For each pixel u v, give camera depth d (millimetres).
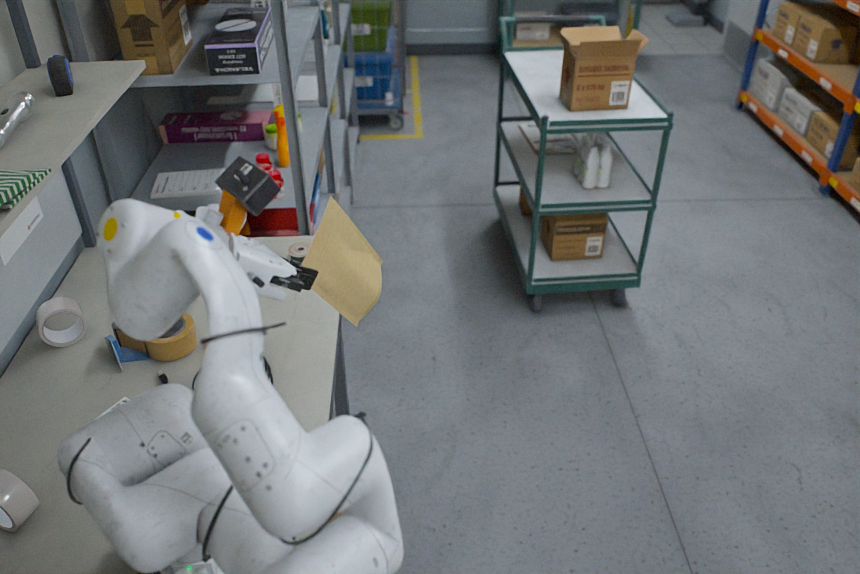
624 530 2122
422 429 2460
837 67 3895
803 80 4303
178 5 1942
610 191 2756
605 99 2543
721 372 2687
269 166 2142
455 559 2047
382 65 4312
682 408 2534
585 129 2470
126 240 737
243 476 655
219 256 708
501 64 3138
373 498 727
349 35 4005
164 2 1813
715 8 6394
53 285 1670
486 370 2703
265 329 712
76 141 1213
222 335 671
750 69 4644
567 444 2401
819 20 3949
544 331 2891
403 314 2985
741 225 3571
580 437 2427
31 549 1081
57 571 1050
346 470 681
